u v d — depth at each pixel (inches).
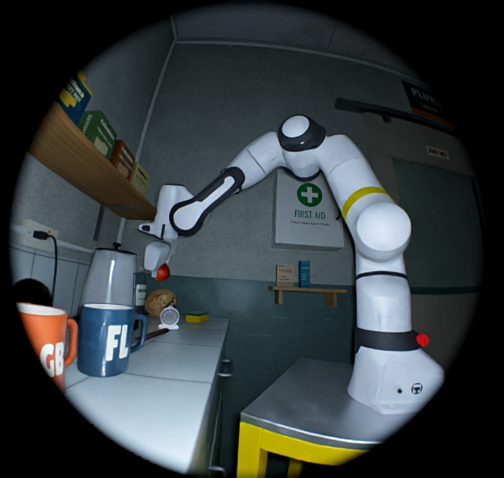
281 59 52.54
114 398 8.22
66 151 17.93
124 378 10.44
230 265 39.49
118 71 30.97
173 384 10.61
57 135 15.47
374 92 51.81
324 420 12.02
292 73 51.40
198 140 45.17
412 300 37.77
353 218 16.75
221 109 47.39
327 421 11.89
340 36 49.07
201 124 46.17
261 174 24.91
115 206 32.15
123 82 33.27
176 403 8.73
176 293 37.87
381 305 15.20
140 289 33.04
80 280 27.87
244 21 47.88
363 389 14.35
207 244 40.16
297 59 52.91
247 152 24.01
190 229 23.32
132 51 33.30
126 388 9.38
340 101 47.25
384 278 16.78
